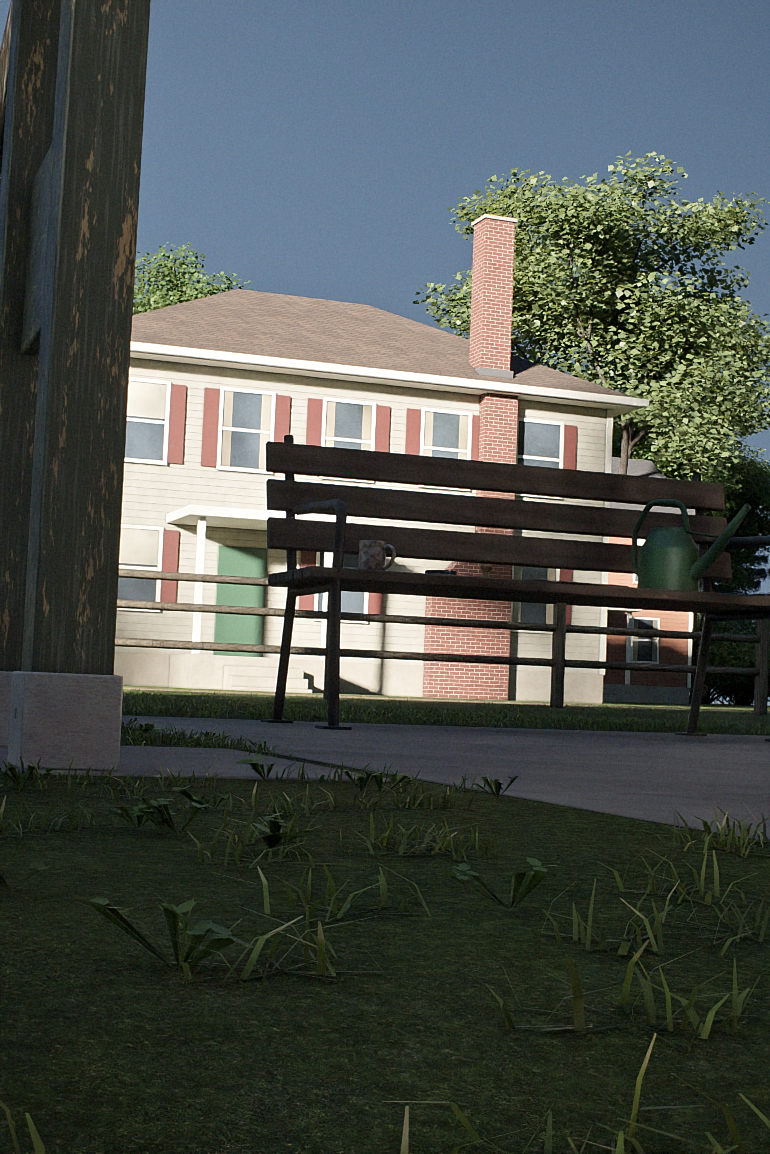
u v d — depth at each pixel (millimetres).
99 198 2001
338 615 4443
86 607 1969
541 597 4900
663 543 4969
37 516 1979
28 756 1926
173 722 4426
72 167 1991
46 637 1951
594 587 4721
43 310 2049
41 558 1954
